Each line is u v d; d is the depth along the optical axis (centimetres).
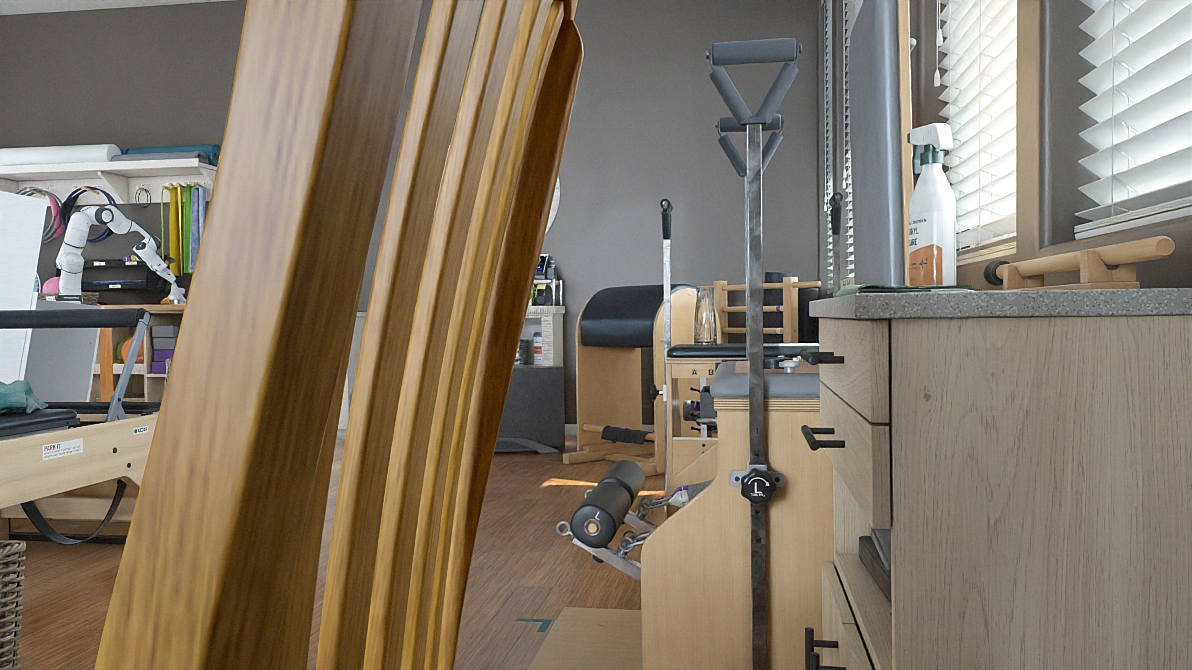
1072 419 87.9
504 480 425.3
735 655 162.7
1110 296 86.6
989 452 89.2
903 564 90.7
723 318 535.3
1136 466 87.0
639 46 569.1
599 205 575.3
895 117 162.9
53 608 247.1
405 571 44.2
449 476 52.0
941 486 90.0
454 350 47.0
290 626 34.5
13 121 643.2
